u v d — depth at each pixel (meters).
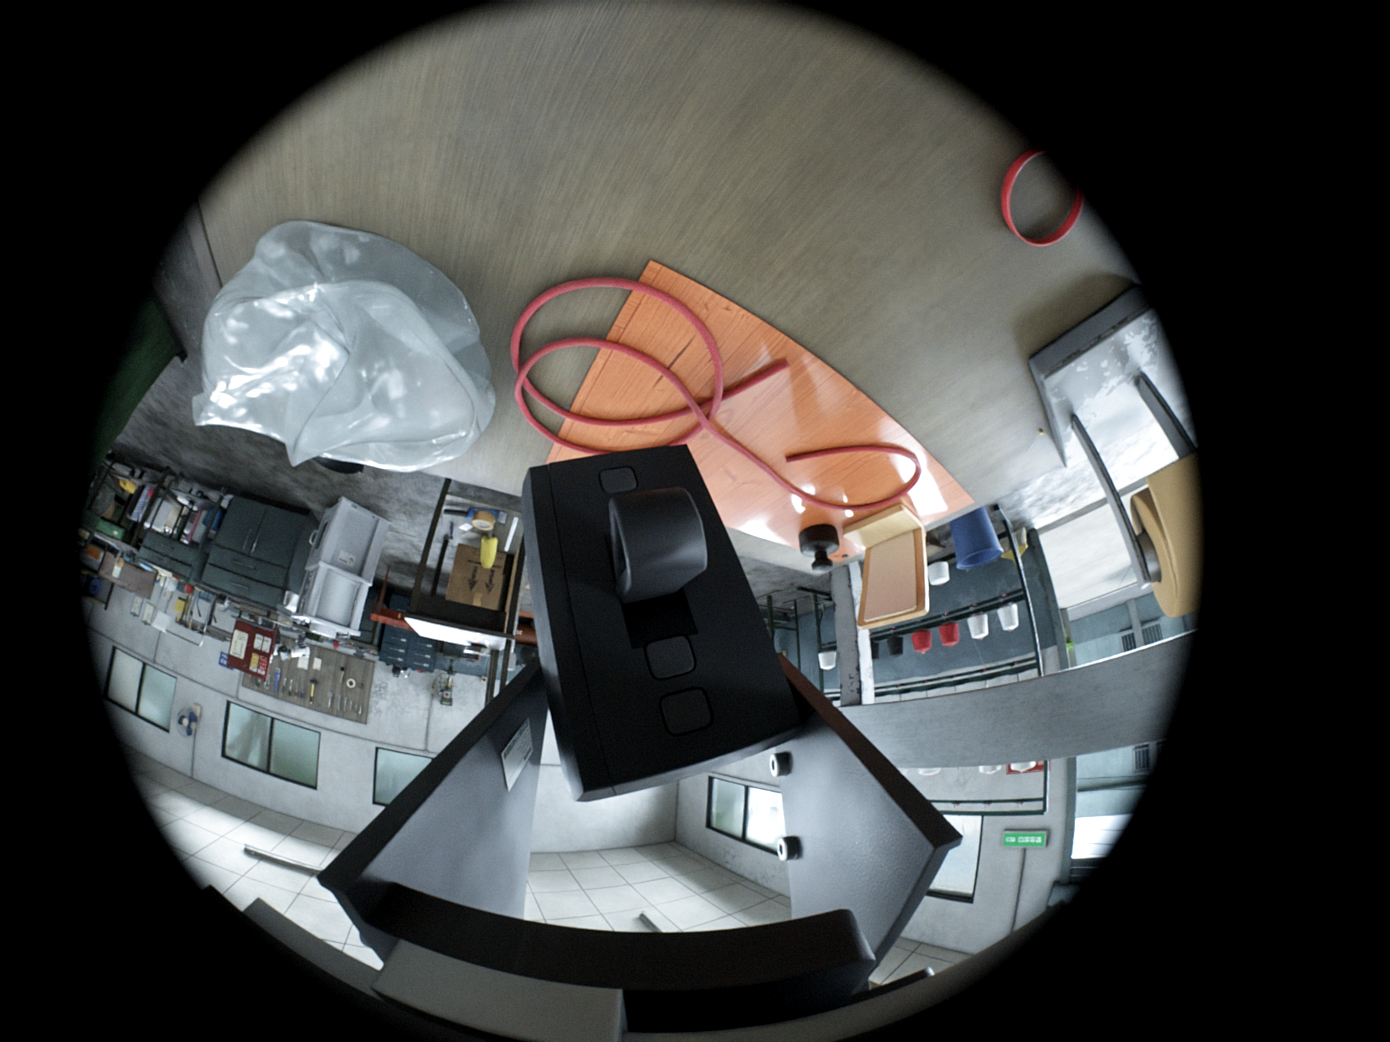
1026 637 1.749
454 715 4.219
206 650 2.657
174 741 1.896
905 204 0.096
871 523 0.353
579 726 0.061
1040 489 1.398
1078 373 0.117
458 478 0.336
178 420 1.055
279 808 2.478
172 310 0.517
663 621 0.074
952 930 1.170
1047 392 0.141
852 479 0.301
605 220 0.129
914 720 0.340
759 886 3.039
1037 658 1.305
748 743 0.060
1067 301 0.096
